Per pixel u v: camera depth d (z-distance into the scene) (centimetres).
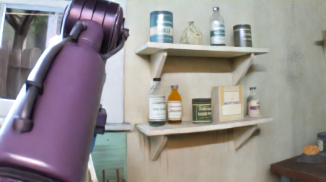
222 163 114.4
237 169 116.6
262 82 135.0
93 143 54.0
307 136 139.7
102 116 54.4
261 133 127.0
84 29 25.0
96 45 24.3
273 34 146.5
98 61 20.3
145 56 113.4
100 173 91.6
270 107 133.3
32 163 10.3
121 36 30.4
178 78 116.9
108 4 29.3
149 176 100.1
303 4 165.1
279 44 146.6
